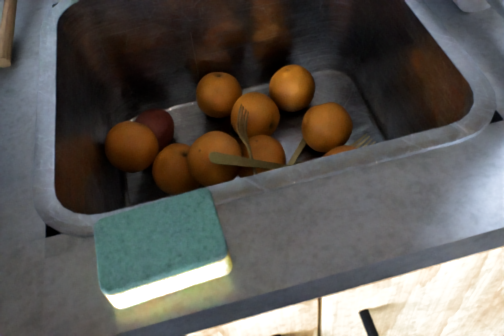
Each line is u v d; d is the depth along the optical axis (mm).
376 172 426
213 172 593
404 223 393
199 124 763
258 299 373
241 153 617
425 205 401
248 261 385
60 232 416
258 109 676
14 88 540
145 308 369
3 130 500
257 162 599
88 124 614
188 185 644
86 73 670
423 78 563
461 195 404
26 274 395
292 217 406
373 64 696
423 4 559
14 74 555
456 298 483
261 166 601
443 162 426
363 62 731
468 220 389
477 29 530
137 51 705
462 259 412
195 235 366
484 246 402
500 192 403
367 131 723
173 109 788
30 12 629
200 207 381
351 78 789
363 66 734
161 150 659
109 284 348
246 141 635
